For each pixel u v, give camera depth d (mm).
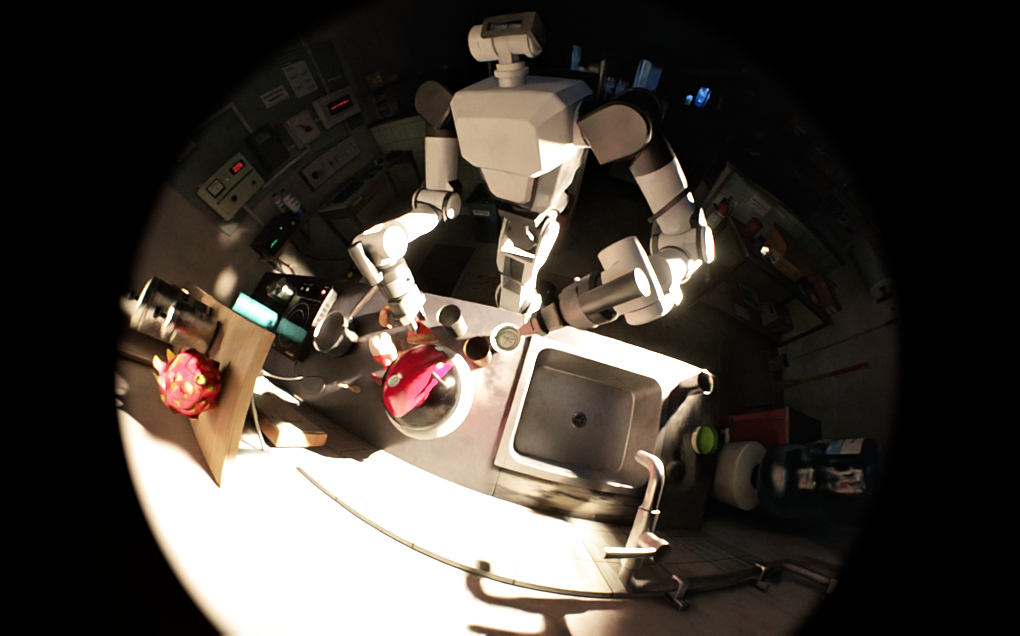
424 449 532
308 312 625
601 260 266
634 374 594
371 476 351
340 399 579
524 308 863
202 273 443
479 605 148
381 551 181
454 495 429
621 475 598
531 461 564
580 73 198
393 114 1148
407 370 339
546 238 583
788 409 496
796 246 773
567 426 695
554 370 757
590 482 491
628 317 272
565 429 692
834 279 614
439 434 397
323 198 1068
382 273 383
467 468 516
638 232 1910
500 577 199
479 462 520
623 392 722
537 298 866
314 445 334
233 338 156
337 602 86
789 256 786
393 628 87
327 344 620
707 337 1501
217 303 190
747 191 750
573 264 1747
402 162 1387
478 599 157
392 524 234
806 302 763
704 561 235
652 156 211
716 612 106
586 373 709
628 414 697
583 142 255
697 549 290
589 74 195
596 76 199
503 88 193
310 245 1153
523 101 195
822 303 677
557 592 188
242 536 76
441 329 642
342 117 741
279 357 641
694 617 112
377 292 704
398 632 85
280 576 73
